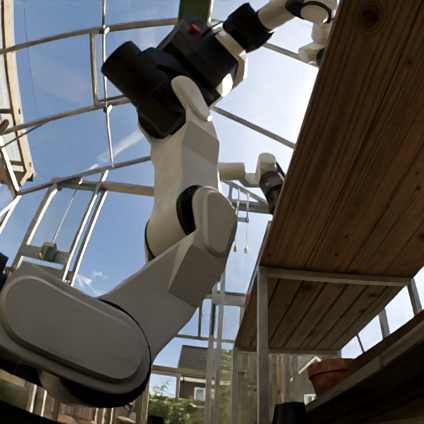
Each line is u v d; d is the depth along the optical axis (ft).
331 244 3.326
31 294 0.939
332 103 2.191
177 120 2.564
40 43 4.876
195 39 3.001
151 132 2.663
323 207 2.936
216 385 5.258
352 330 4.987
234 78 3.339
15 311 0.858
